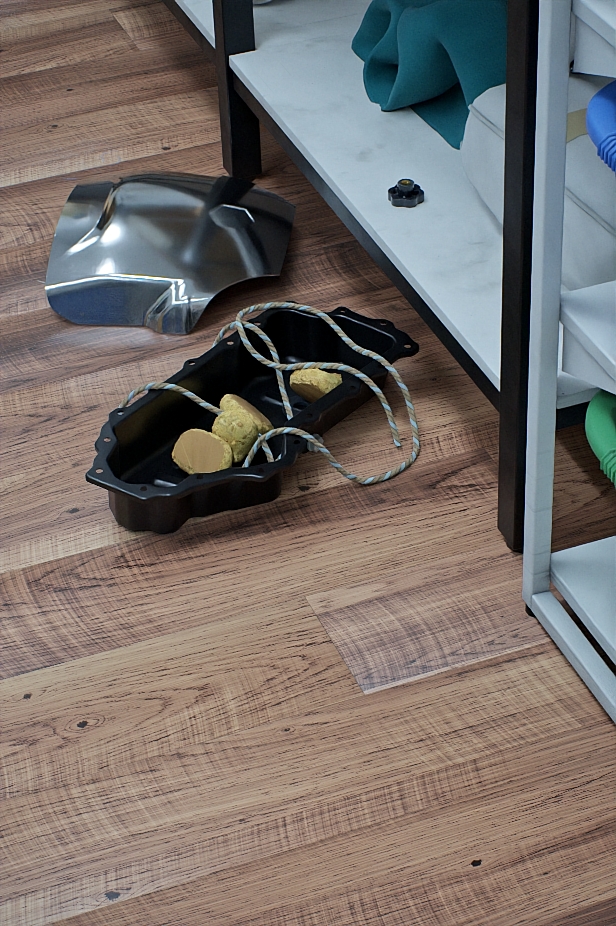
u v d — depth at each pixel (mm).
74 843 2321
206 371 2903
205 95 3732
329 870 2278
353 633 2582
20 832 2337
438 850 2295
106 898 2257
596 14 2098
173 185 3300
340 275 3240
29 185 3496
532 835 2308
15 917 2240
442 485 2812
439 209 2930
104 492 2824
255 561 2698
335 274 3243
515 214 2417
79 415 2968
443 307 2731
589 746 2414
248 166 3457
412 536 2728
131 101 3724
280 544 2724
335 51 3332
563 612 2543
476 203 2940
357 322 2978
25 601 2651
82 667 2549
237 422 2804
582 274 2656
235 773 2399
